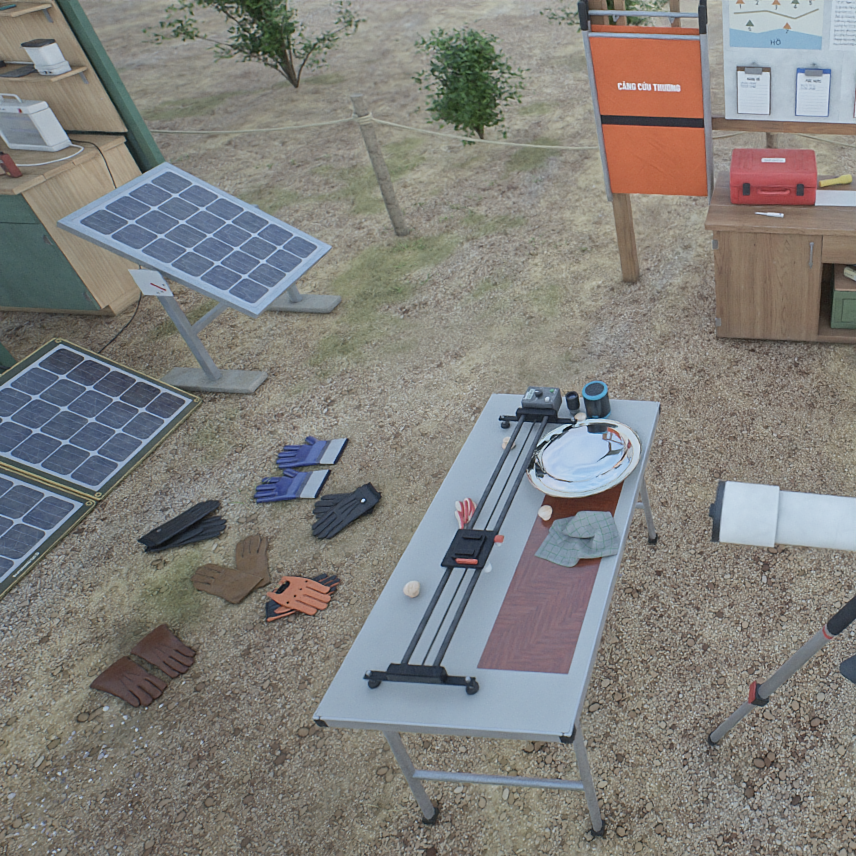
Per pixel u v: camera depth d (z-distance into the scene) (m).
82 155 3.519
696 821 1.940
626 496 1.974
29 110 3.418
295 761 2.045
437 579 1.756
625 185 3.638
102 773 2.013
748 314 3.502
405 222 4.468
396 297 3.931
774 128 3.496
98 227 2.945
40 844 1.876
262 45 6.133
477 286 4.031
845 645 2.350
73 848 1.870
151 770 2.021
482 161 5.411
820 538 1.395
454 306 3.870
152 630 2.356
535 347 3.593
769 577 2.551
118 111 3.721
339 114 6.158
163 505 2.767
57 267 3.497
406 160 5.404
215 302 3.868
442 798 1.975
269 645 2.320
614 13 3.151
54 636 2.334
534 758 2.060
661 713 2.167
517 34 8.318
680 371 3.460
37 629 2.353
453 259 4.262
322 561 2.576
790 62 3.281
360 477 2.894
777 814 1.956
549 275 4.136
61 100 3.626
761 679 2.255
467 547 1.727
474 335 3.663
